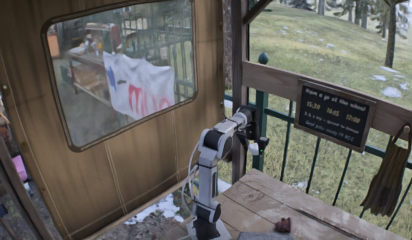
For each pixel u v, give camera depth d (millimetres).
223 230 1056
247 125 1102
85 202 2373
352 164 2679
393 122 811
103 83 4499
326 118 1014
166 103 1978
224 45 4351
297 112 1100
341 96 927
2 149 588
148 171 2801
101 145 3264
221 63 4481
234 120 993
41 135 3379
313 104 1036
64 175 2730
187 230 1075
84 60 3916
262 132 1510
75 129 3650
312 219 1081
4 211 1591
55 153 3114
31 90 5324
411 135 740
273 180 1336
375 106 849
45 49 7180
